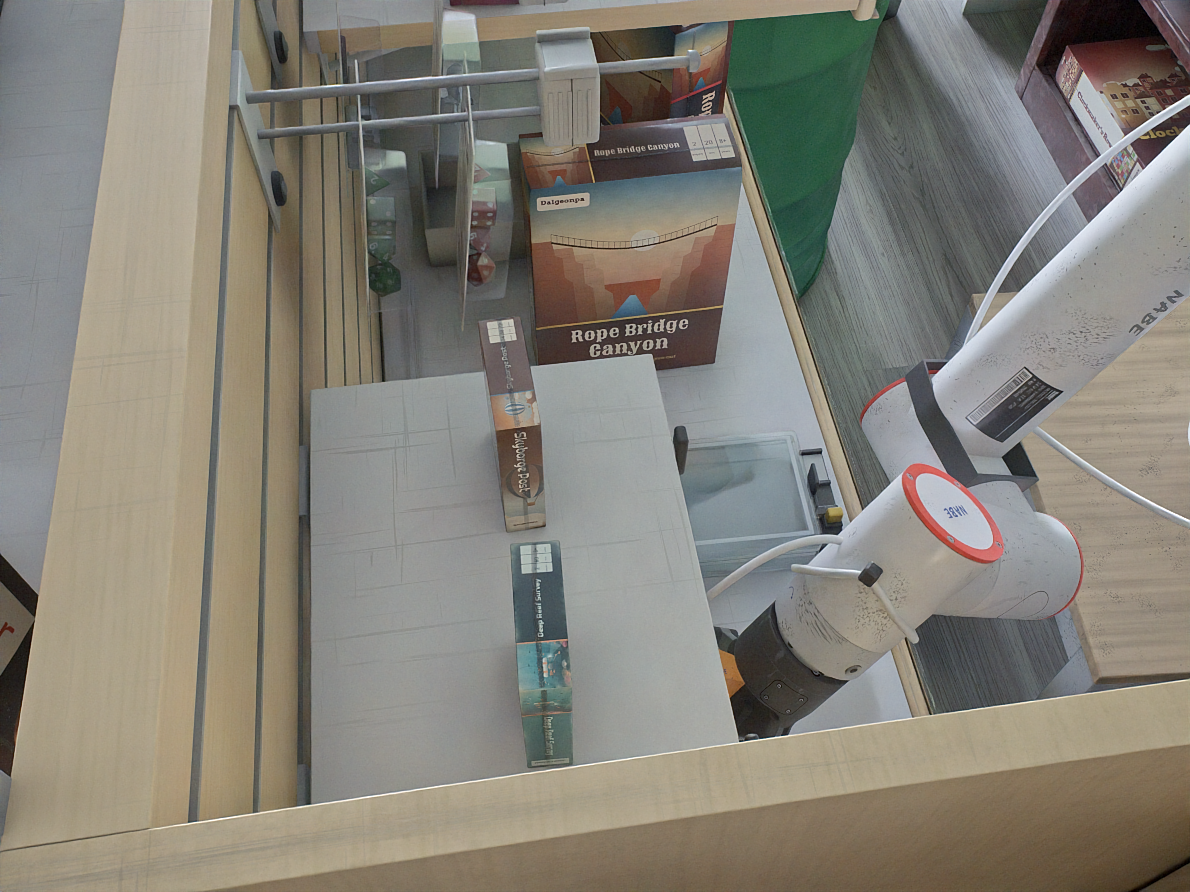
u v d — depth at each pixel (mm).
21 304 605
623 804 310
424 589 555
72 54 725
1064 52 2382
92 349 398
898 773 316
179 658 350
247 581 450
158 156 455
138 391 388
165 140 460
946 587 696
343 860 300
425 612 548
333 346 783
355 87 564
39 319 599
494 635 542
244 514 458
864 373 2106
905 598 702
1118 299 696
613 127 933
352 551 567
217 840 303
